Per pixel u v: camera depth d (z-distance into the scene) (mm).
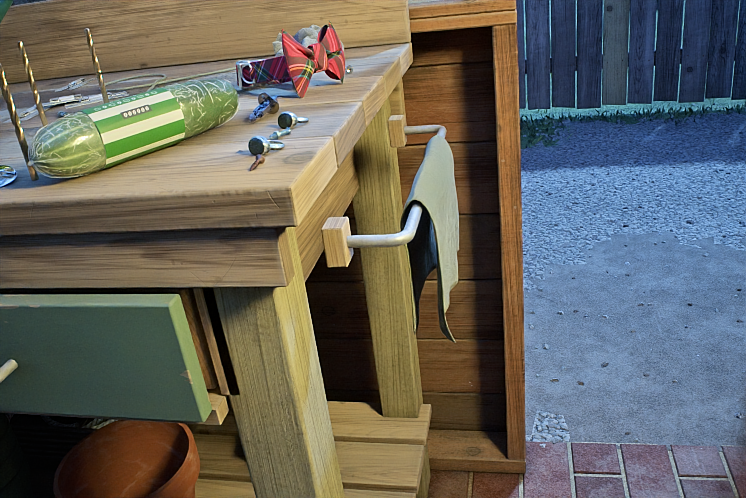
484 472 1390
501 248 1150
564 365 1694
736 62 3454
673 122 3433
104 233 516
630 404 1525
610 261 2159
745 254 2089
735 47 3436
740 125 3271
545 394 1600
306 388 604
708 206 2450
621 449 1400
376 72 807
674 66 3527
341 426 1246
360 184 1049
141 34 1063
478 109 1136
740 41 3405
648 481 1309
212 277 514
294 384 577
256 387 586
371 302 1145
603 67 3601
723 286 1938
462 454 1392
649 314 1856
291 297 570
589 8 3480
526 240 2379
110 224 502
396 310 1143
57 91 998
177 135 587
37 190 527
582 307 1927
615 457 1380
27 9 1080
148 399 561
